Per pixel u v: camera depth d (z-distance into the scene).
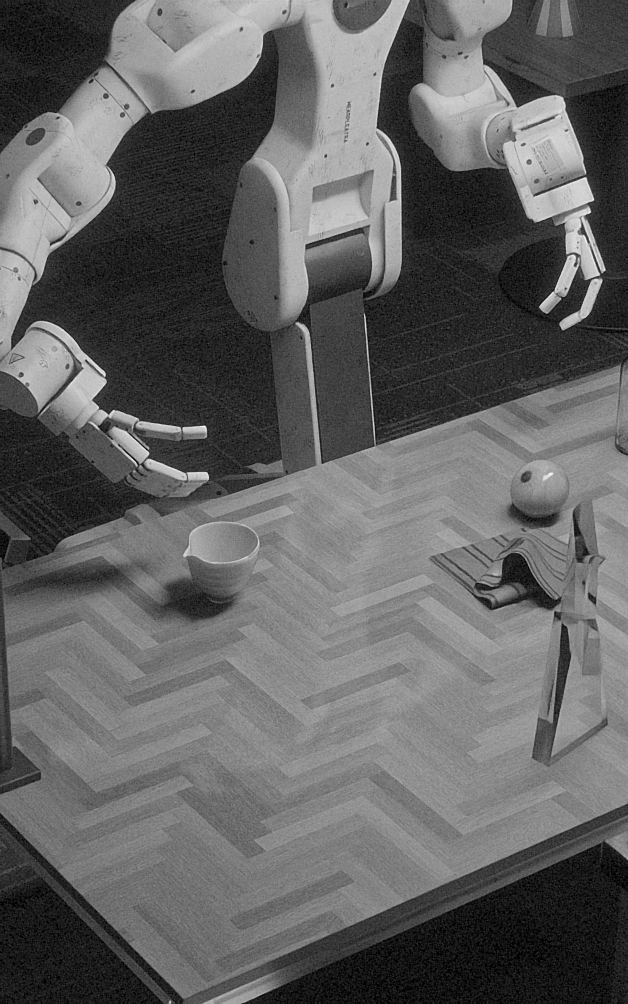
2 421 5.324
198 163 6.484
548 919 3.987
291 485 3.592
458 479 3.613
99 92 3.422
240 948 2.752
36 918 3.973
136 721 3.105
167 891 2.832
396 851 2.897
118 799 2.972
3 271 3.315
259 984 2.763
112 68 3.429
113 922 2.786
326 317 3.819
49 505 5.037
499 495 3.576
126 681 3.177
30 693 3.152
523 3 5.326
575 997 3.835
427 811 2.961
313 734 3.087
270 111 6.784
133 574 3.388
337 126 3.652
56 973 3.865
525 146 3.591
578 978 3.871
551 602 3.344
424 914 2.868
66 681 3.175
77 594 3.345
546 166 3.582
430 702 3.147
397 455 3.669
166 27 3.459
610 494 3.583
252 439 5.273
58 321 5.719
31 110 6.768
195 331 5.686
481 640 3.265
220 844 2.904
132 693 3.155
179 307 5.787
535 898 4.030
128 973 3.867
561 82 4.957
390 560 3.426
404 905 2.825
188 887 2.838
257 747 3.063
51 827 2.926
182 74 3.411
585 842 2.982
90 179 3.409
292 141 3.681
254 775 3.015
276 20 3.483
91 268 5.954
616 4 5.328
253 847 2.900
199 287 5.876
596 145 6.618
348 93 3.632
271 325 3.778
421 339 5.668
